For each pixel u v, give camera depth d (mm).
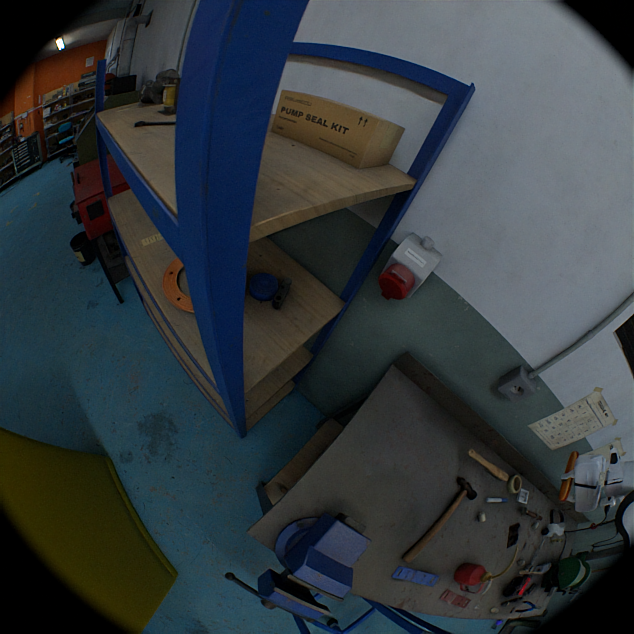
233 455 1092
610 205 186
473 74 234
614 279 231
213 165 97
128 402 1017
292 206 196
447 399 659
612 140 115
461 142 340
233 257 164
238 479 1014
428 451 581
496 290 450
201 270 151
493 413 600
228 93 70
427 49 245
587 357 329
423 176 393
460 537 402
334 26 288
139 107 416
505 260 406
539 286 374
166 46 550
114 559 231
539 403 470
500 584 240
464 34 178
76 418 774
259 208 180
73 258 1345
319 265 769
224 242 146
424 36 225
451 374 646
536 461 537
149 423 1007
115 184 819
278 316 637
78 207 687
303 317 661
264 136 106
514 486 539
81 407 832
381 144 327
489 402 594
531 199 309
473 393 622
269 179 219
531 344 437
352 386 1024
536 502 491
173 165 194
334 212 626
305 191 223
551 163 243
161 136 248
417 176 420
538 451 519
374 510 441
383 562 341
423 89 314
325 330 889
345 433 560
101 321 1209
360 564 332
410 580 300
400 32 241
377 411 625
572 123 165
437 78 269
